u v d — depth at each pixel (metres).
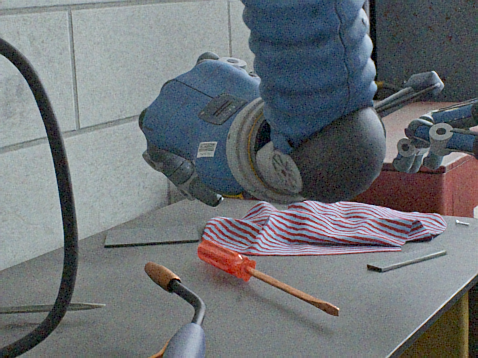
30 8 1.489
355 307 1.140
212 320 1.120
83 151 1.613
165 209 1.689
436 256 1.325
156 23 1.775
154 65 1.775
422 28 2.481
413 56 2.505
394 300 1.157
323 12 0.624
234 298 1.194
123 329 1.106
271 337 1.058
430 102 2.397
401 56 2.522
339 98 0.658
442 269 1.269
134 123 1.731
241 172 0.774
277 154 0.707
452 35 2.444
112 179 1.684
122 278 1.300
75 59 1.585
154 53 1.773
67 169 0.970
